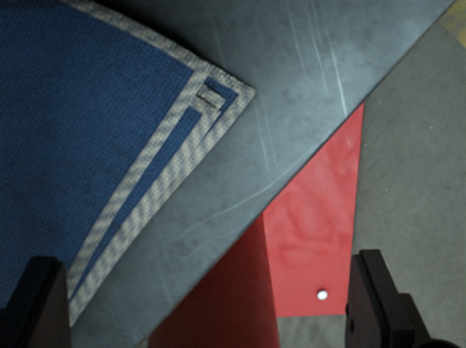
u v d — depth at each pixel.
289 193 1.220
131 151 0.253
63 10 0.231
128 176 0.256
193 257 0.282
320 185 1.228
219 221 0.279
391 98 1.215
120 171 0.255
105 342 0.286
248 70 0.260
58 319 0.160
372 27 0.265
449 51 1.209
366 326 0.165
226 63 0.257
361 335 0.170
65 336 0.168
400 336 0.150
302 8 0.256
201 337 0.701
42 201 0.253
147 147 0.254
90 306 0.279
